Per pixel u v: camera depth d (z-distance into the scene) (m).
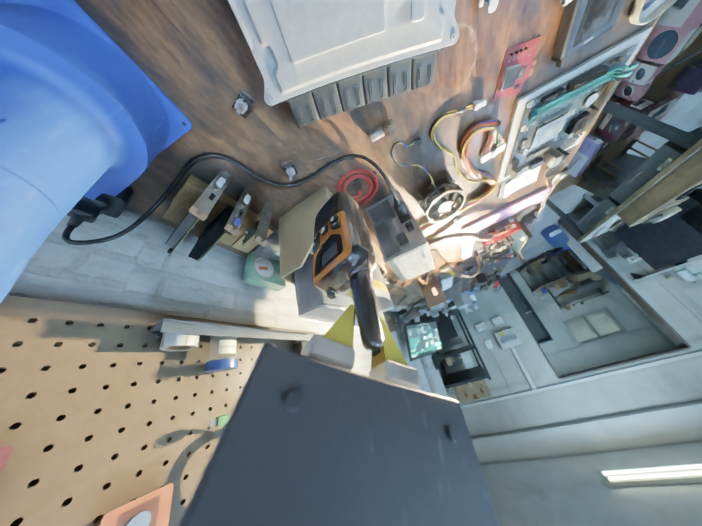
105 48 0.131
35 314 0.159
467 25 0.183
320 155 0.289
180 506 0.187
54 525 0.124
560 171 0.428
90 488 0.146
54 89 0.108
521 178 0.423
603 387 1.942
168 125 0.197
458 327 3.030
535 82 0.247
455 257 0.777
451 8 0.149
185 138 0.218
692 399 1.581
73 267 0.206
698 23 0.619
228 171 0.271
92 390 0.172
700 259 1.838
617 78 0.238
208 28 0.148
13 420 0.129
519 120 0.289
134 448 0.179
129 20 0.132
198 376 0.265
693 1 0.599
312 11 0.135
